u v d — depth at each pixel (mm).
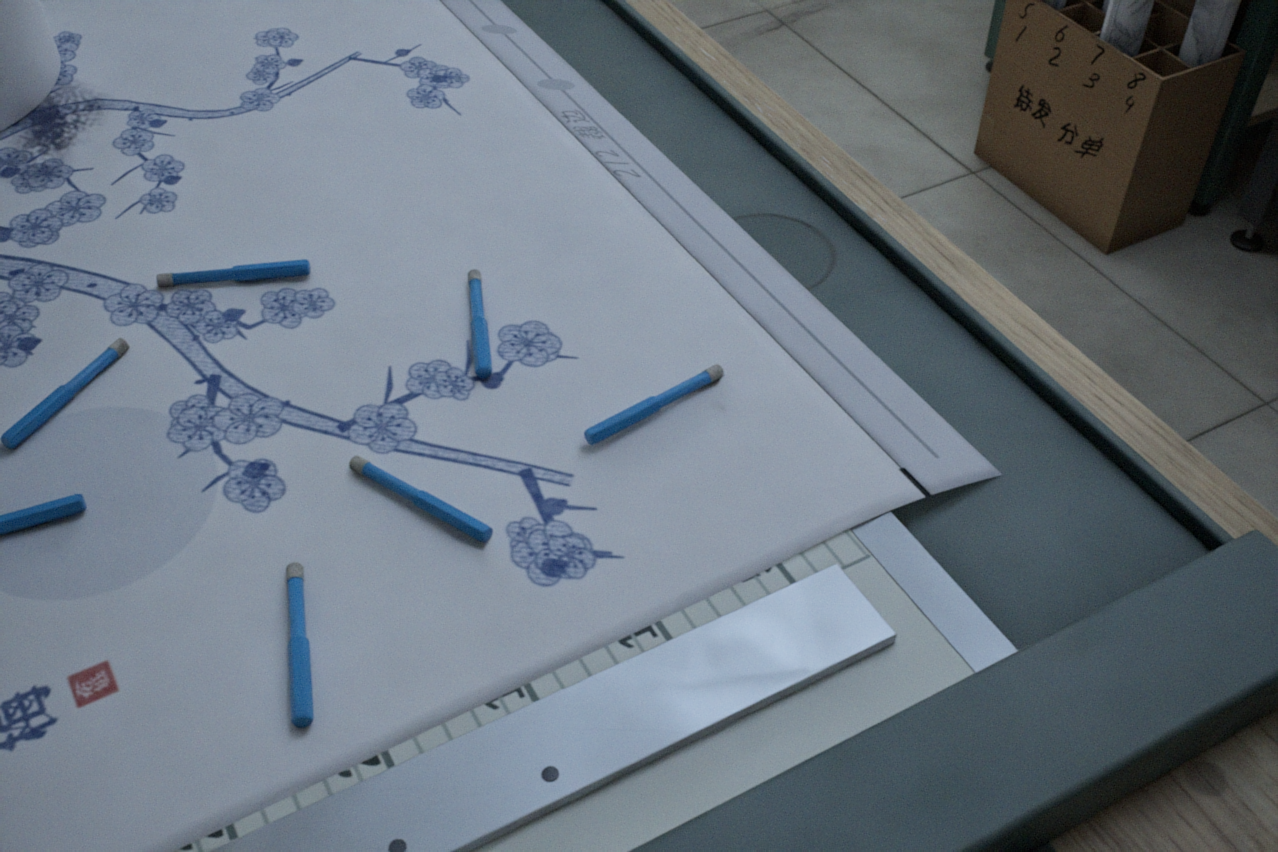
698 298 575
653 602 461
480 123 669
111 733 423
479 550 477
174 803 406
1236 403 1747
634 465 506
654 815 404
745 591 464
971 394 551
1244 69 1862
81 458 507
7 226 610
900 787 402
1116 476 519
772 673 435
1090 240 1983
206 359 547
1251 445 1693
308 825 396
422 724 426
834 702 433
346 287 580
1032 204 2055
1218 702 424
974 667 443
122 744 420
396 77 701
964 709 422
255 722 426
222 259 593
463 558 474
